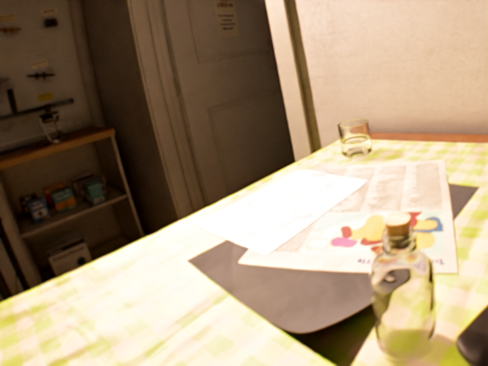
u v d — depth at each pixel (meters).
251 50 2.006
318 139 0.893
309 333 0.227
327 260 0.316
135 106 1.725
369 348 0.202
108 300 0.291
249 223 0.425
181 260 0.358
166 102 1.622
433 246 0.301
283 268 0.316
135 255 0.379
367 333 0.216
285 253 0.342
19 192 1.732
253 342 0.225
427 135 0.653
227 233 0.407
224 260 0.346
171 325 0.252
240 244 0.374
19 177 1.740
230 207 0.485
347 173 0.535
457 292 0.234
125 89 1.777
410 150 0.586
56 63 1.927
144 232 2.227
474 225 0.318
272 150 2.116
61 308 0.278
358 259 0.308
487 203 0.353
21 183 1.746
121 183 1.887
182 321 0.256
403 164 0.526
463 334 0.177
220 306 0.272
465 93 0.609
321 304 0.256
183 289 0.303
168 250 0.384
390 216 0.186
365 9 0.710
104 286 0.316
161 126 1.609
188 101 1.674
